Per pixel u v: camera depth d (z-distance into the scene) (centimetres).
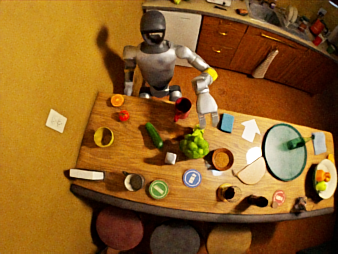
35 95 41.4
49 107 49.7
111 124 80.2
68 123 63.6
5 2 18.3
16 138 35.0
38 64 39.5
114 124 80.2
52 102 51.0
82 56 63.9
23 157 38.3
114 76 104.9
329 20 112.3
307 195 68.1
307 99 195.8
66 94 58.9
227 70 204.7
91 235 90.4
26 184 39.0
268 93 195.3
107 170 72.5
